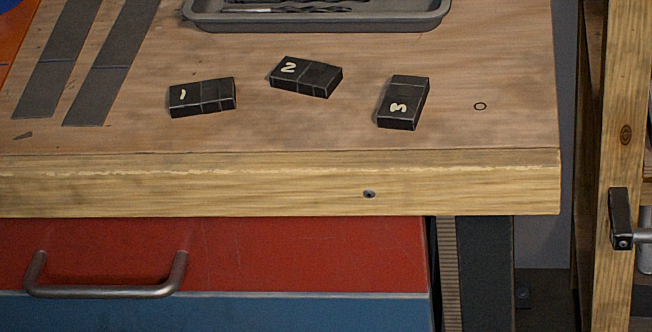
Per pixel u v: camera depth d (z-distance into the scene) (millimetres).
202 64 778
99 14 847
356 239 754
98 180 705
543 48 744
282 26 785
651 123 1098
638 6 992
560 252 1762
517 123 688
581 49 1441
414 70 743
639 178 1128
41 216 734
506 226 746
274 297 805
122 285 764
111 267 804
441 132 690
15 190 720
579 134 1537
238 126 719
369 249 759
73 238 787
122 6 852
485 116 697
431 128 694
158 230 771
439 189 676
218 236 768
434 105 711
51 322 856
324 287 791
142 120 737
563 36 1485
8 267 817
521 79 721
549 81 716
